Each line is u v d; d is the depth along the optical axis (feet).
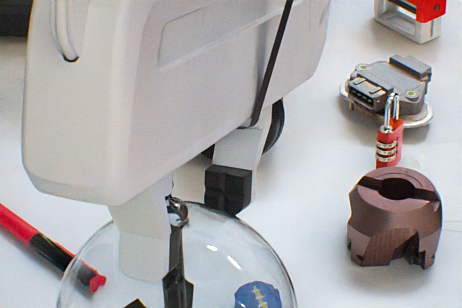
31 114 1.279
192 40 1.404
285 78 1.692
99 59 1.240
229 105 1.514
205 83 1.435
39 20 1.263
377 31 3.088
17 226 2.433
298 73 1.741
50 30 1.258
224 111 1.502
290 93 2.862
